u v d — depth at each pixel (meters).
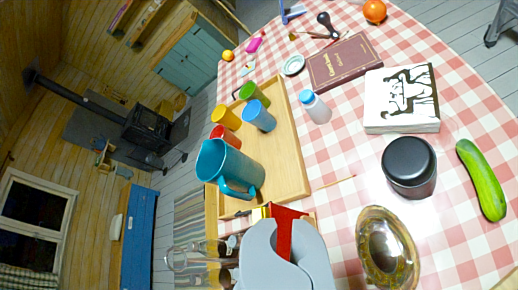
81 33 2.086
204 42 2.324
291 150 0.586
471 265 0.237
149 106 3.488
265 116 0.609
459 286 0.235
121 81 2.919
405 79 0.405
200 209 1.933
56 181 1.825
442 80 0.382
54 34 1.821
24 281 1.060
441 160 0.339
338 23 0.674
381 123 0.412
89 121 2.434
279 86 0.727
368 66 0.506
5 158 1.333
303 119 0.609
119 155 2.667
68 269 1.546
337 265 0.394
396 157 0.321
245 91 0.704
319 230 0.452
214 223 1.104
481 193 0.250
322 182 0.496
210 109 2.582
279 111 0.677
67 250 1.631
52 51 1.950
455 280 0.244
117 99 3.000
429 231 0.309
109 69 2.682
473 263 0.236
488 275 0.210
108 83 2.888
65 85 2.270
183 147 2.656
